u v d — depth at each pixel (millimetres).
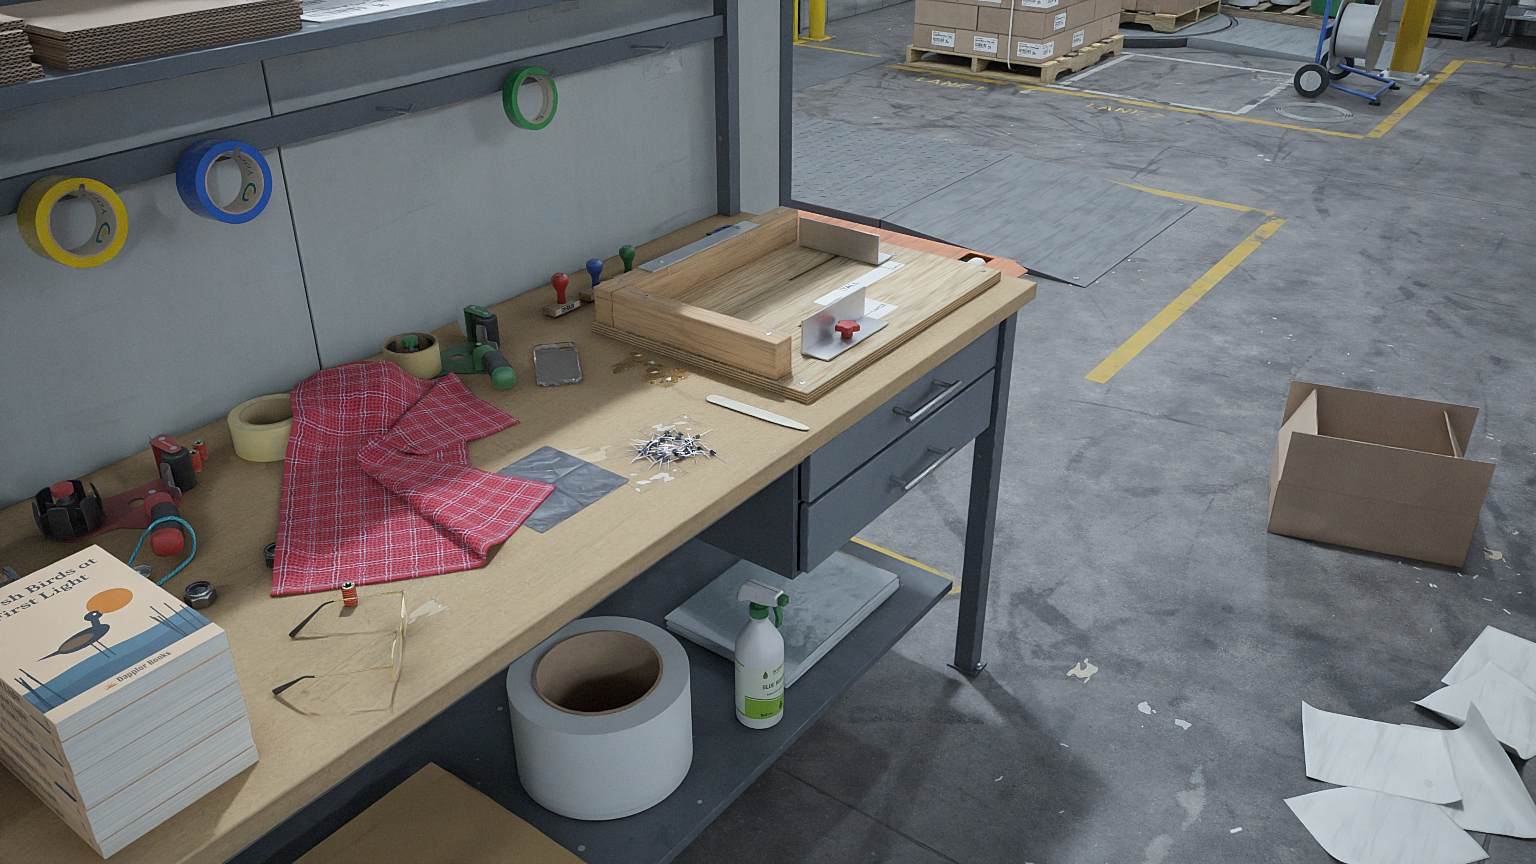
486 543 1435
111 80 1250
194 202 1552
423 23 1537
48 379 1563
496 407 1777
